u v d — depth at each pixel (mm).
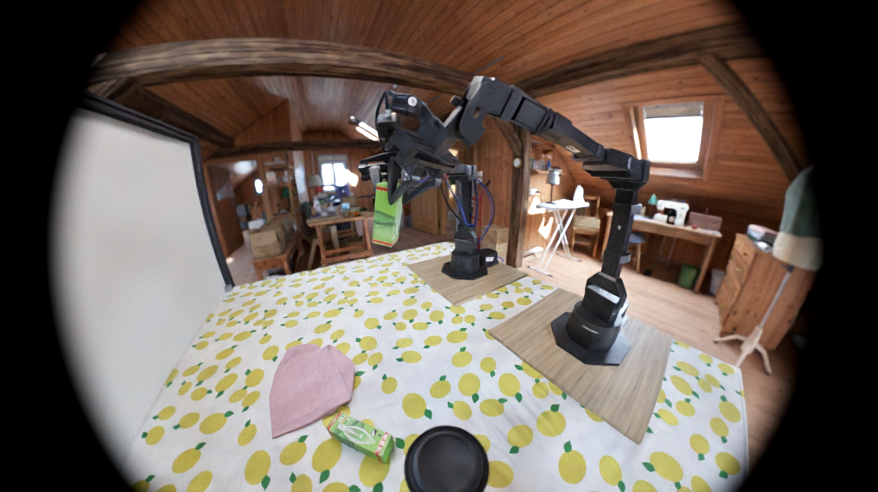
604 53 1172
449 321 595
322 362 381
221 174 3330
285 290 766
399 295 743
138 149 296
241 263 2984
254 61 827
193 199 566
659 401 268
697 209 1917
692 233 1605
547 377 377
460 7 1373
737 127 872
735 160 1078
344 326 572
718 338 997
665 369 318
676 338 1134
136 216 299
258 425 268
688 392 260
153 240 354
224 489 157
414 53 2167
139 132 292
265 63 868
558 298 652
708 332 1085
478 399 354
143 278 304
